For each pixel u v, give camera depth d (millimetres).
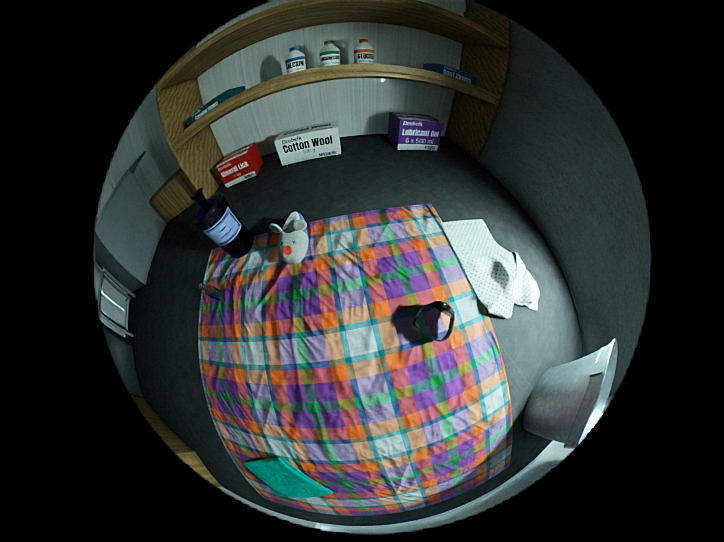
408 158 666
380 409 231
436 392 244
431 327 315
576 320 266
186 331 260
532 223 493
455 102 642
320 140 598
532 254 412
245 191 565
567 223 324
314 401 234
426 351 290
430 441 181
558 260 396
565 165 247
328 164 632
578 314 272
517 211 521
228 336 282
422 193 530
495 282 345
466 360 274
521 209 533
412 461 152
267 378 247
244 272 371
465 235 435
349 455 166
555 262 396
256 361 263
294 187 551
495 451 116
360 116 724
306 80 298
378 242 421
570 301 309
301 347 290
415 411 226
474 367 264
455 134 792
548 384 157
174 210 513
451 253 407
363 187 540
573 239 306
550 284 352
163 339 210
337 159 655
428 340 301
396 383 259
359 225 450
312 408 225
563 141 200
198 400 154
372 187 540
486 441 149
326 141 610
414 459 155
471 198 533
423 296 350
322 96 566
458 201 518
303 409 221
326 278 370
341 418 218
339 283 364
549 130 237
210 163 516
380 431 203
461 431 185
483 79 355
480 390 234
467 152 765
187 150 310
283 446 157
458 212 489
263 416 195
